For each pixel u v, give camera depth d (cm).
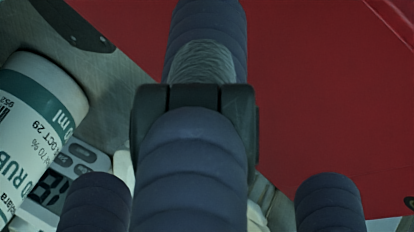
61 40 59.4
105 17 33.7
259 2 27.6
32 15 58.8
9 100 61.0
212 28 15.0
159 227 9.7
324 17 26.4
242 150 11.3
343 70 28.1
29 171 61.1
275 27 28.2
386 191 33.0
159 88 11.9
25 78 61.8
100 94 63.0
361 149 31.3
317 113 31.0
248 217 54.1
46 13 52.5
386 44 25.8
